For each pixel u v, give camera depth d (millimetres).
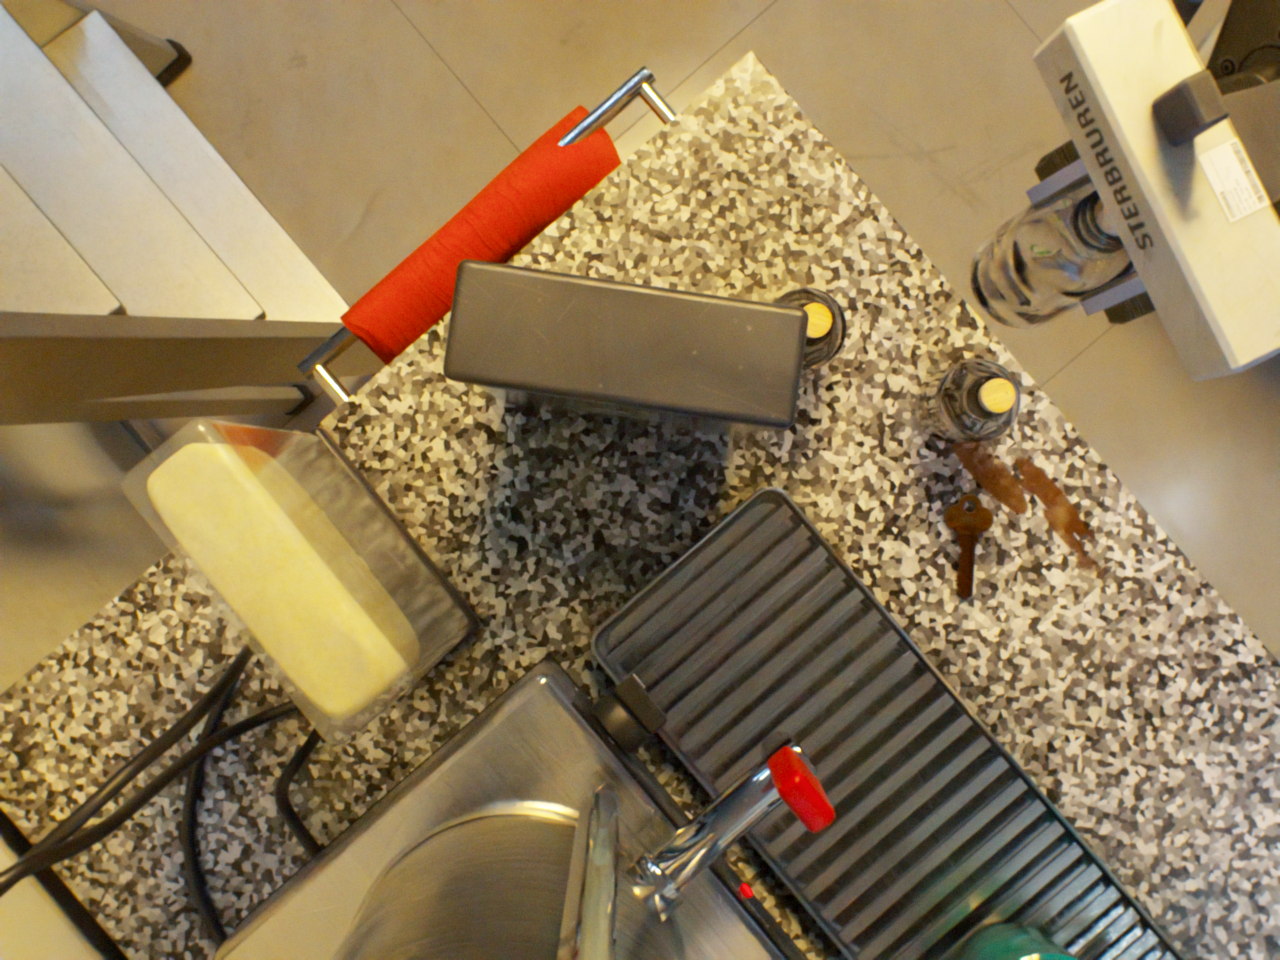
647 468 786
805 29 1690
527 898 517
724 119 788
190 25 1691
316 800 784
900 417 786
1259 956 783
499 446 786
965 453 785
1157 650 785
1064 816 784
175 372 1072
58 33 1433
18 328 811
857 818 768
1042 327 1687
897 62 1690
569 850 596
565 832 622
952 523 783
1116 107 348
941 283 787
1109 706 785
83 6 1443
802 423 786
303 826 683
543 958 461
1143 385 1686
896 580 785
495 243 886
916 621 785
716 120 788
